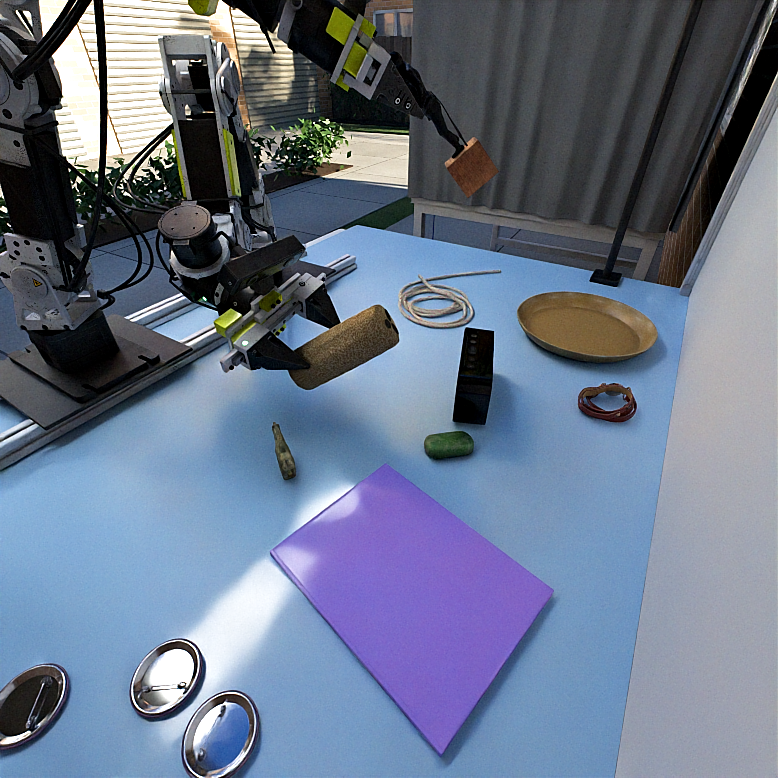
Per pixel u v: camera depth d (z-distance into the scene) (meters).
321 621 0.390
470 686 0.340
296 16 0.396
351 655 0.367
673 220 1.506
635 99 1.347
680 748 0.228
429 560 0.426
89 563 0.436
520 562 0.434
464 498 0.498
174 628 0.386
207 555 0.442
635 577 0.421
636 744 0.287
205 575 0.425
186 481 0.521
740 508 0.267
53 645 0.375
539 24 1.383
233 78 0.612
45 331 0.593
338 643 0.375
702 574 0.286
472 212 1.849
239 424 0.602
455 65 1.559
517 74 1.479
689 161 1.360
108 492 0.508
